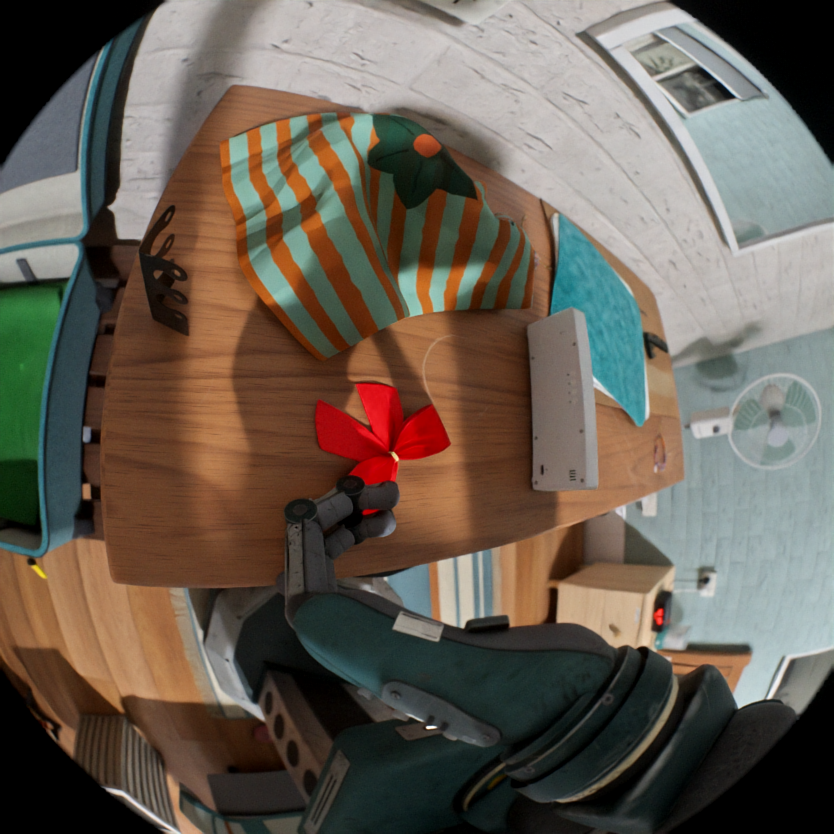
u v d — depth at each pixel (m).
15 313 0.196
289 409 0.201
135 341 0.152
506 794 0.207
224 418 0.179
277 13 0.116
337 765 0.198
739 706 0.591
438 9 0.140
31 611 0.366
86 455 0.325
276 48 0.166
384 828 0.154
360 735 0.229
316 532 0.145
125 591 0.628
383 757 0.197
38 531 0.223
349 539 0.169
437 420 0.236
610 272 0.480
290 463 0.197
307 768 0.307
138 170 0.265
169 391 0.162
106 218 0.321
